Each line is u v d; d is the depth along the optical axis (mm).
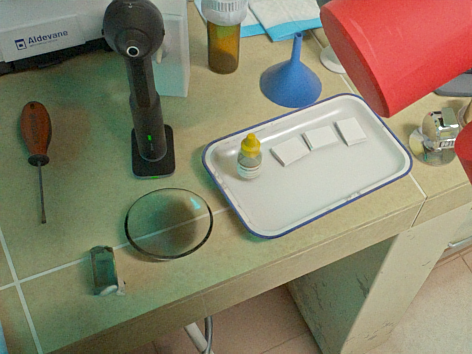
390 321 1355
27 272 541
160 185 624
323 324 1372
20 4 621
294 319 1487
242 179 650
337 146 708
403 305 1299
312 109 713
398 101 294
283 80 715
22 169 596
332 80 770
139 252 578
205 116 688
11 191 580
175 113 680
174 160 637
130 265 568
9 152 603
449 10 281
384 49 276
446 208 773
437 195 716
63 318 527
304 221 624
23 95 644
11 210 570
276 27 785
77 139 630
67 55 665
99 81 679
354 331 1247
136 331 568
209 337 1217
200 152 659
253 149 610
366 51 275
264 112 713
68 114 645
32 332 515
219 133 680
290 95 720
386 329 1400
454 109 795
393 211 680
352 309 1181
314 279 1319
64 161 612
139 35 491
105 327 531
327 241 649
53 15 623
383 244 964
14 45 615
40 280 540
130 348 591
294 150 681
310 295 1382
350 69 316
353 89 770
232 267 592
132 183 617
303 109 709
